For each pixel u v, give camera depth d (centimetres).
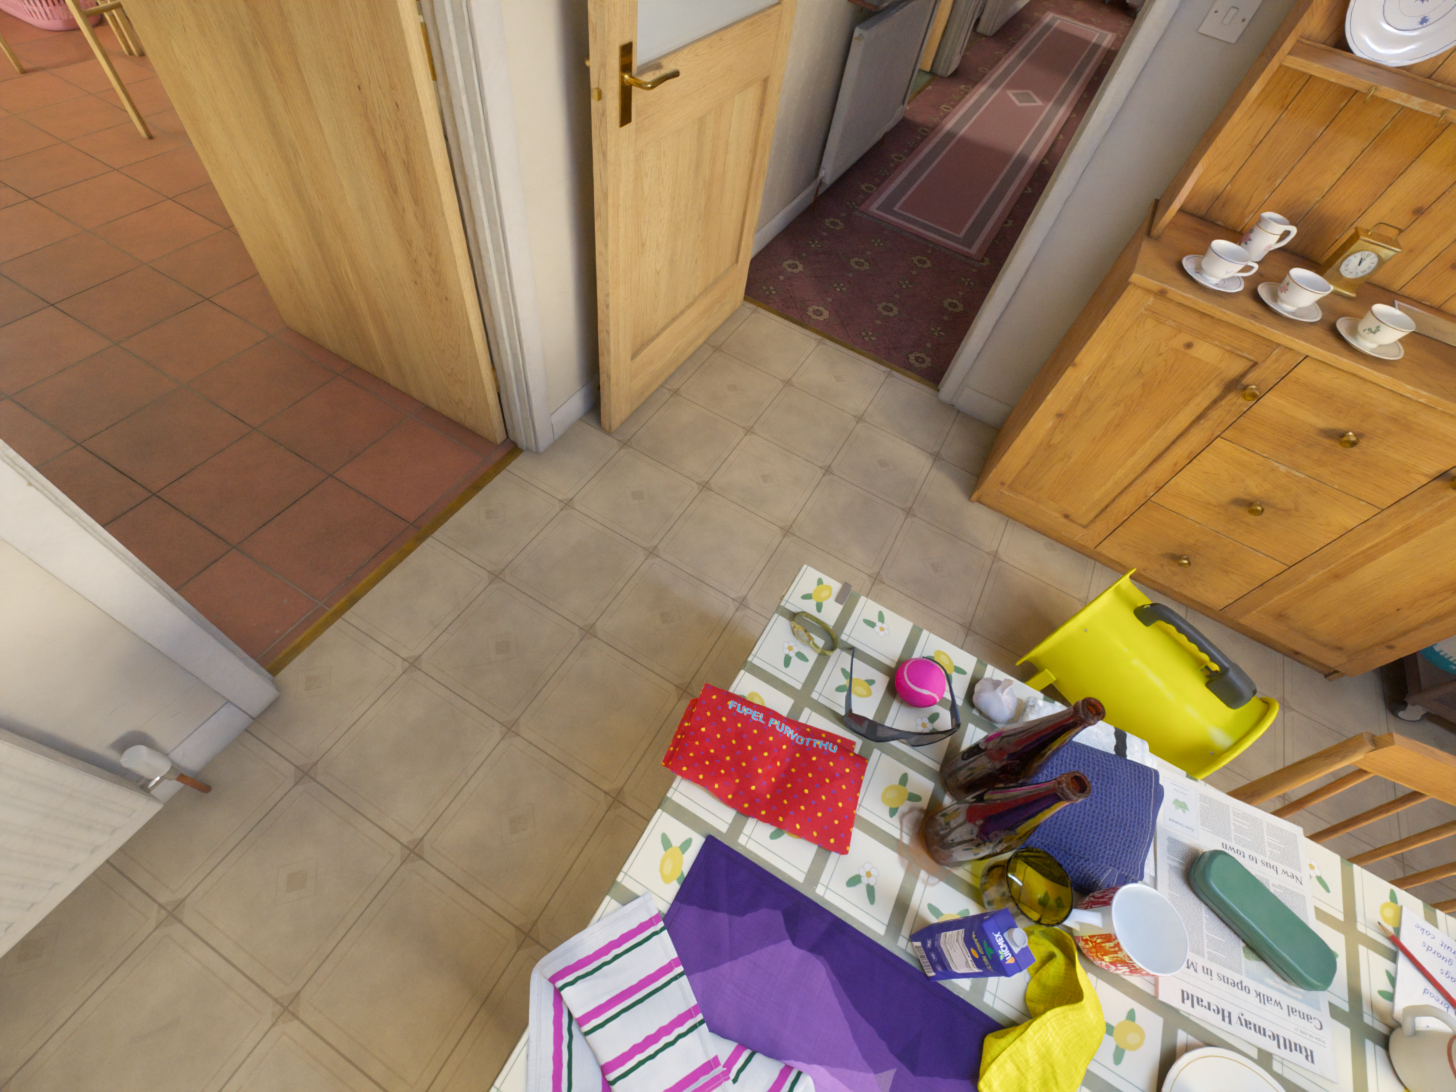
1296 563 172.1
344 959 122.3
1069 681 154.3
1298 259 159.3
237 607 158.4
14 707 98.5
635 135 143.1
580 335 190.4
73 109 270.4
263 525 172.2
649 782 148.9
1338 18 131.7
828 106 278.4
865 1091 64.1
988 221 330.7
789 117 247.7
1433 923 82.4
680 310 212.6
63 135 258.9
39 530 88.5
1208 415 157.1
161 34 144.2
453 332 168.1
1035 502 200.8
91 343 199.5
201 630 120.1
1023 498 201.5
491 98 120.1
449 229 141.5
